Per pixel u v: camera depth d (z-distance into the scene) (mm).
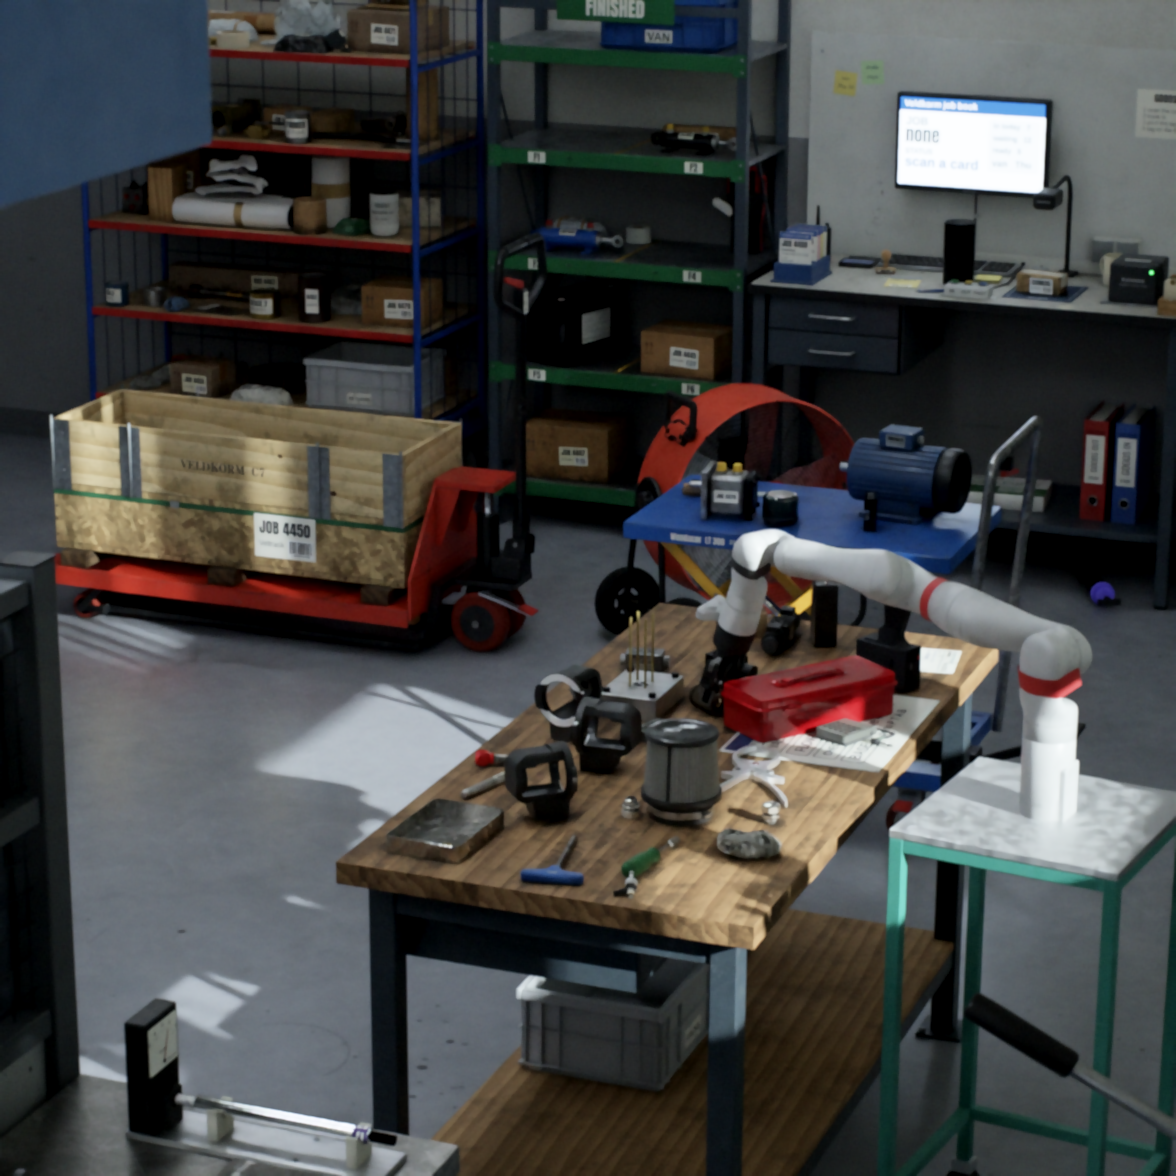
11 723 4255
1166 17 9617
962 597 5448
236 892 7364
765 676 5944
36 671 4216
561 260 10104
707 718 5973
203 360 10683
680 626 6530
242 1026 6651
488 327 10267
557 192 10535
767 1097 5847
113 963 6965
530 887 5160
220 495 9154
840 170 10110
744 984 5127
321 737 8408
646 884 5174
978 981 5771
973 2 9829
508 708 8642
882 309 9606
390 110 10683
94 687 8803
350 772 8149
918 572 5607
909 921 7209
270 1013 6714
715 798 5431
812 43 10029
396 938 5318
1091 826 5334
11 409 11585
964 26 9861
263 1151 4188
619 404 10662
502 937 5308
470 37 10500
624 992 6271
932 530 7607
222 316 10468
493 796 5566
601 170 10454
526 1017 5923
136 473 9239
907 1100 6320
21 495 10775
